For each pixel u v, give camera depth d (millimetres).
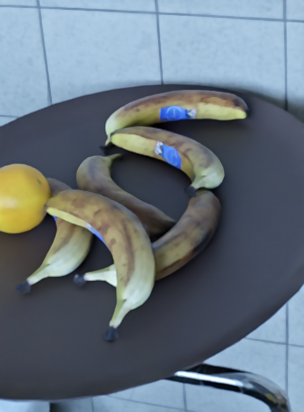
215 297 878
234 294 880
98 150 1123
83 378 799
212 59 1208
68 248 913
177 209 1006
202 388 1482
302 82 1183
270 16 1155
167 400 1518
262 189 1027
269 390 797
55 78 1294
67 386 788
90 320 862
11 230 967
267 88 1203
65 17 1244
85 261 939
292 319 1364
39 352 830
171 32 1207
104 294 893
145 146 1085
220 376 798
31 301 891
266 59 1184
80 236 925
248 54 1189
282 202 1003
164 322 853
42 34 1270
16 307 885
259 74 1197
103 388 772
